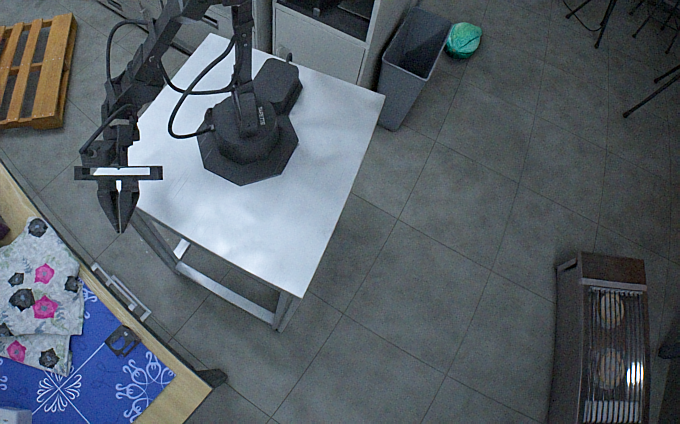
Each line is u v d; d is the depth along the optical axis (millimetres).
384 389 997
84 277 628
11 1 2762
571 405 714
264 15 1615
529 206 1382
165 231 1507
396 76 1498
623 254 1115
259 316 1133
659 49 1870
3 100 2068
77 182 1688
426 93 1893
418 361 1046
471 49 1900
